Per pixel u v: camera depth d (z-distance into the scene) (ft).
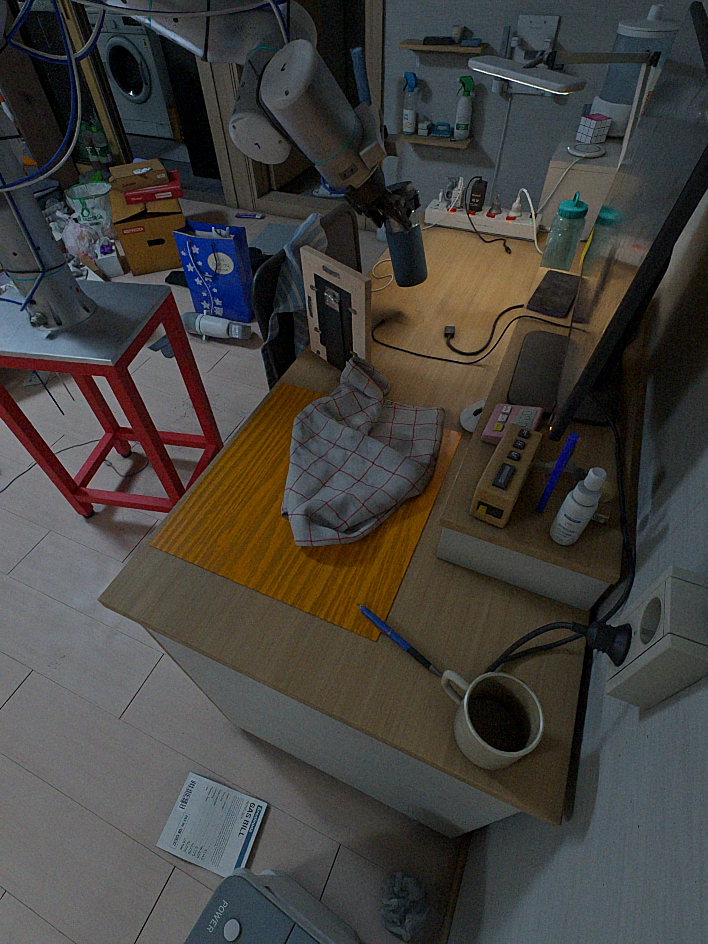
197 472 5.266
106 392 6.883
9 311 3.955
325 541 2.279
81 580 4.963
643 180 1.715
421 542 2.377
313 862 3.459
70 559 5.127
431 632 2.085
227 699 3.064
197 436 5.623
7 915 3.319
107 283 4.209
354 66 7.418
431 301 3.787
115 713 4.134
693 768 1.079
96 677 4.332
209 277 7.380
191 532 2.445
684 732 1.161
